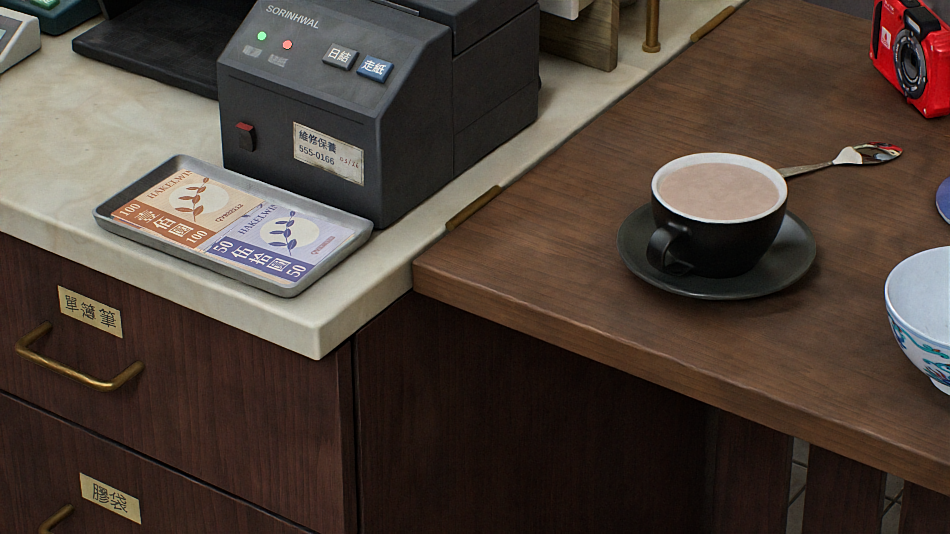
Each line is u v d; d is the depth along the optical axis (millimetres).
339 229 1692
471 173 1769
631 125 1827
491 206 1730
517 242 1691
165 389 1768
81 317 1785
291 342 1626
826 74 1893
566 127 1825
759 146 1801
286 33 1712
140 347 1762
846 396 1539
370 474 1726
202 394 1746
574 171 1771
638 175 1766
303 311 1619
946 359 1488
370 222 1686
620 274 1657
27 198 1740
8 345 1856
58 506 1917
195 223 1698
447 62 1698
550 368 1914
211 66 1875
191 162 1761
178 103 1856
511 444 1899
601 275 1656
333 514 1723
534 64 1800
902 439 1501
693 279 1637
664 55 1920
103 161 1783
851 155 1777
